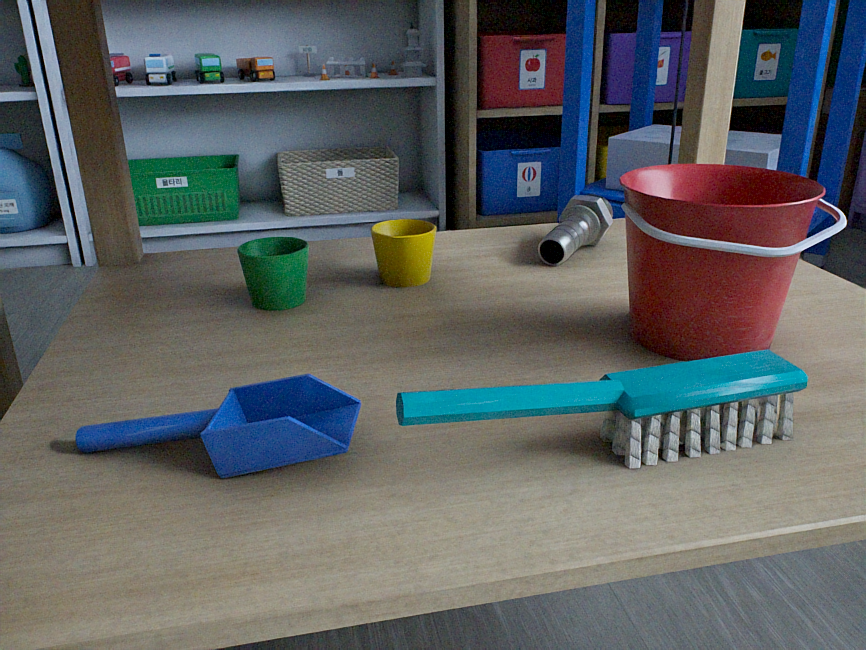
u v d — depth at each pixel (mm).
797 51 1147
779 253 477
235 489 410
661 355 557
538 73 1757
